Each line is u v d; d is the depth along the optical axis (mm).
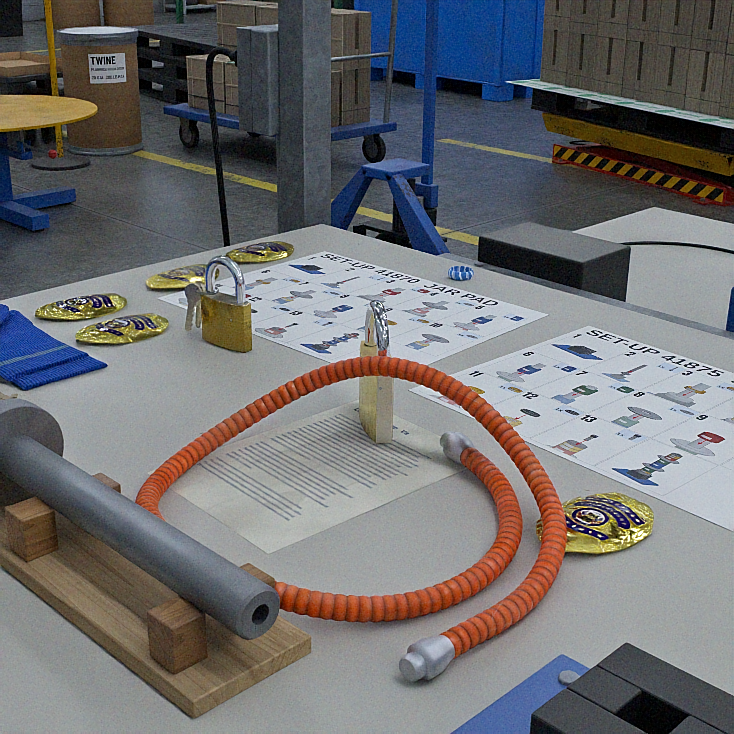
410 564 607
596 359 889
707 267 1475
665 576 599
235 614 484
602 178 5646
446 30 8080
